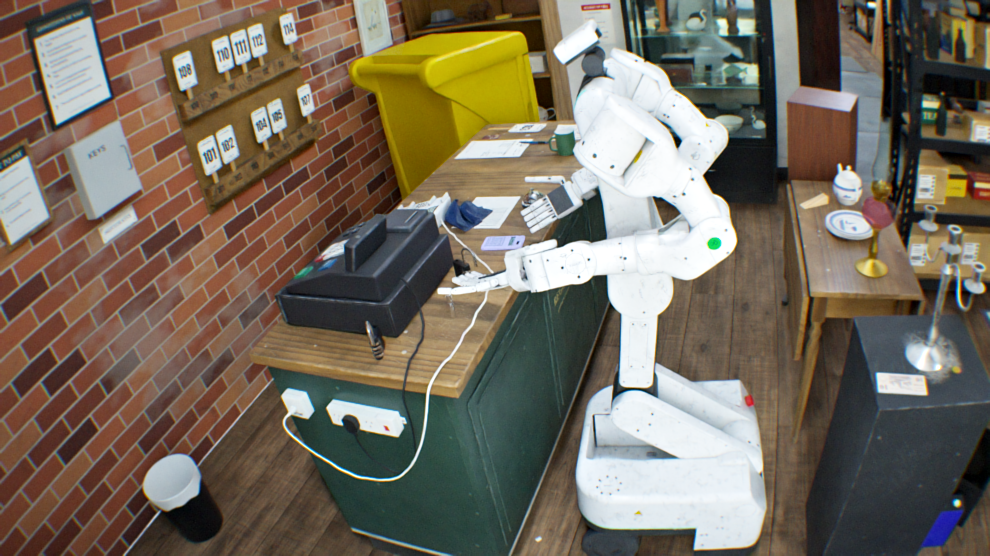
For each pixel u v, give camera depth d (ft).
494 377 5.193
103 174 6.330
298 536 6.845
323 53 10.748
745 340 8.652
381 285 4.841
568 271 4.014
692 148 4.645
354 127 11.881
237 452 8.362
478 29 13.982
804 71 11.582
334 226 11.465
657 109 4.718
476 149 8.820
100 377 6.584
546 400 6.614
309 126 10.289
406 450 5.121
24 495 5.179
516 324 5.678
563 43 3.994
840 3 31.018
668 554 5.835
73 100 5.946
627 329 5.053
